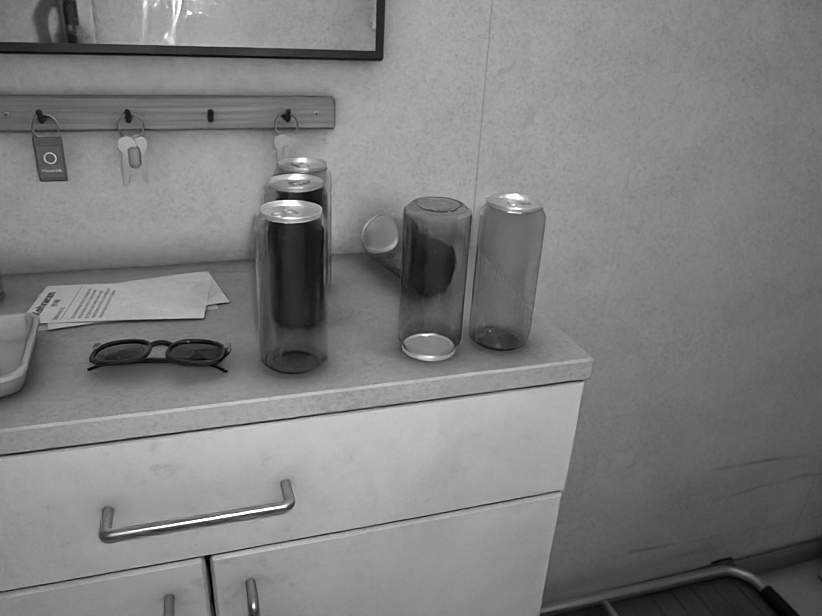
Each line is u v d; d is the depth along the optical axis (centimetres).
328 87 85.3
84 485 58.3
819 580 162.5
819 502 160.3
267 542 67.3
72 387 60.1
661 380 125.9
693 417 133.1
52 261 83.8
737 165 110.4
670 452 135.4
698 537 150.7
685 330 122.4
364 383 63.4
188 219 86.8
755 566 161.6
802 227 120.8
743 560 158.9
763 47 102.5
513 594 82.6
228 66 80.7
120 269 85.7
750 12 99.3
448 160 94.5
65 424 55.3
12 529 58.0
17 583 60.4
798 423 144.6
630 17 93.8
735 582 143.1
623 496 136.5
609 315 115.3
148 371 63.3
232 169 85.9
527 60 91.9
